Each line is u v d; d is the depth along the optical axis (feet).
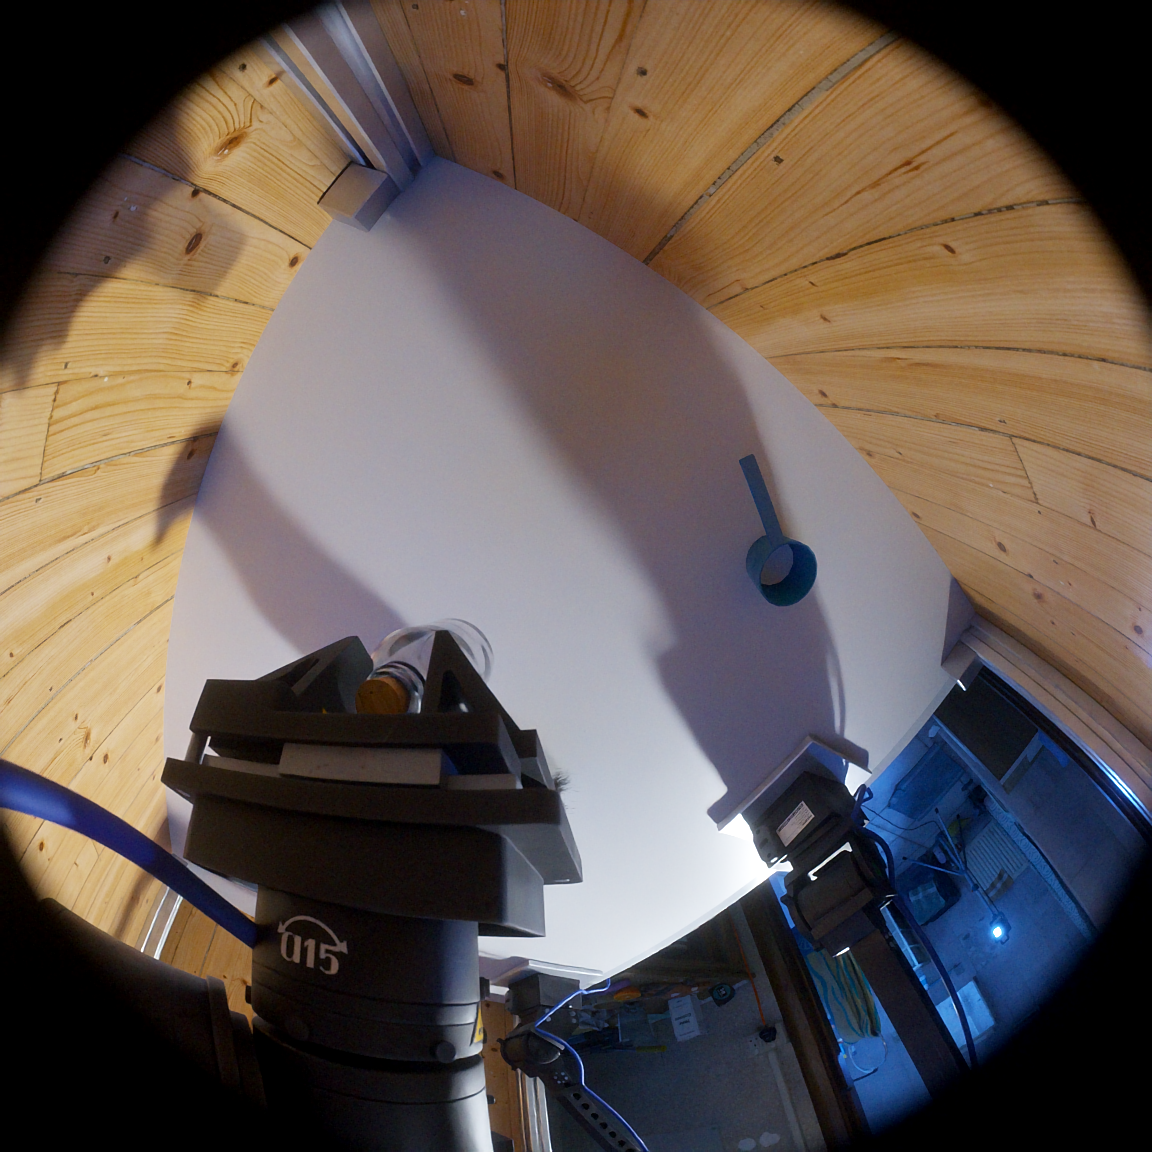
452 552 1.105
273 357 0.879
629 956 1.974
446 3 0.185
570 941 1.836
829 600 1.256
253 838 0.234
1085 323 0.178
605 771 1.394
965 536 0.935
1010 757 3.916
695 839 1.581
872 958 0.793
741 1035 2.790
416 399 0.970
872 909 0.922
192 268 0.466
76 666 0.582
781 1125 1.486
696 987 2.999
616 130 0.435
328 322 0.872
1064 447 0.353
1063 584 0.594
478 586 1.142
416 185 0.768
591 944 1.867
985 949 4.886
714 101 0.289
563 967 1.940
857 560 1.220
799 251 0.505
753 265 0.631
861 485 1.139
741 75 0.225
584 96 0.373
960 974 4.941
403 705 0.413
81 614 0.574
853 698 1.410
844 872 1.015
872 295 0.477
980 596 1.179
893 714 1.477
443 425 0.998
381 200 0.730
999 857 6.249
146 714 1.044
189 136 0.214
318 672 0.383
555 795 0.262
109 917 0.674
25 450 0.269
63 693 0.530
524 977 1.940
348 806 0.249
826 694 1.385
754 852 1.674
